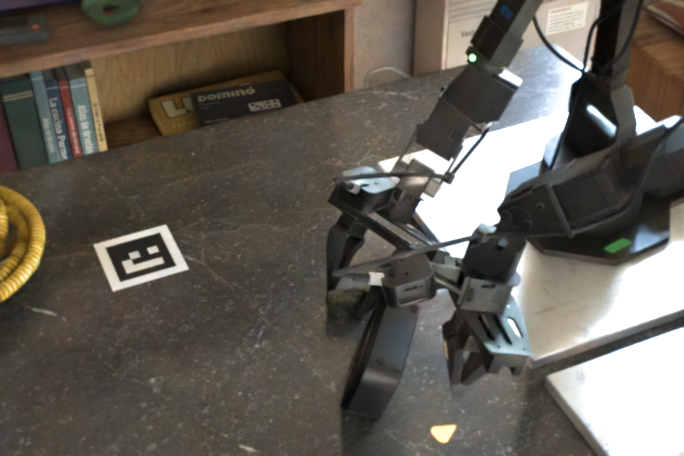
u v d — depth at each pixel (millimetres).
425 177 1132
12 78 1753
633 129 1194
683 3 2409
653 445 1035
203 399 1106
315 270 1262
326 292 1232
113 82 2132
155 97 2190
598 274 1228
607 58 1173
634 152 864
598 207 858
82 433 1072
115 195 1378
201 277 1253
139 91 2167
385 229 1164
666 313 1178
